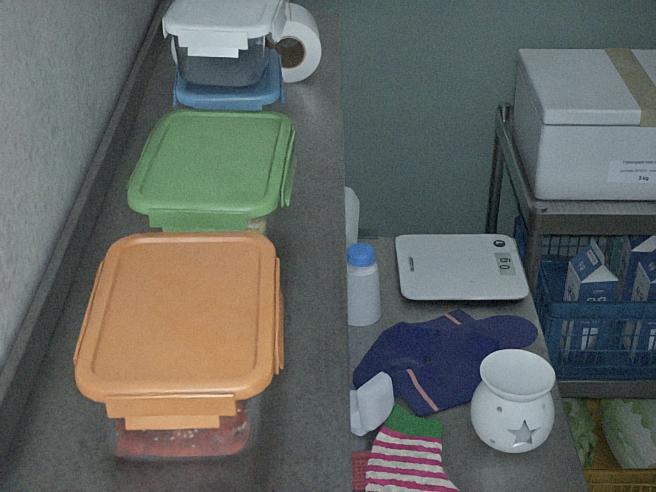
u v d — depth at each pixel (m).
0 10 0.688
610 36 2.002
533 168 1.702
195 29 0.949
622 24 1.989
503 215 2.224
